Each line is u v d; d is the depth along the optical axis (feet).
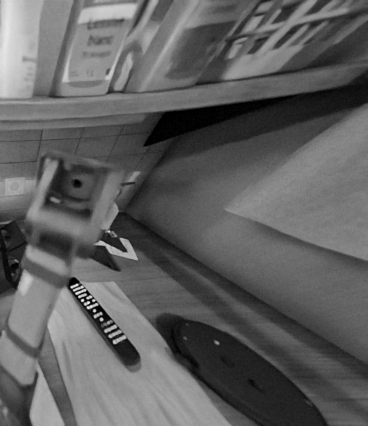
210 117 1.677
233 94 1.040
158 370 1.328
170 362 1.370
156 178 2.395
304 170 1.223
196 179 2.054
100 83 1.133
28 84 0.951
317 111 1.544
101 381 1.252
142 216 2.605
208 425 1.193
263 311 1.738
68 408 1.159
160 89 1.176
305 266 1.626
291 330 1.648
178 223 2.229
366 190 1.115
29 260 0.731
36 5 0.816
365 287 1.491
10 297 1.638
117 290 1.747
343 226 1.155
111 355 1.358
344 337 1.583
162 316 1.603
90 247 0.615
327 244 1.192
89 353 1.354
